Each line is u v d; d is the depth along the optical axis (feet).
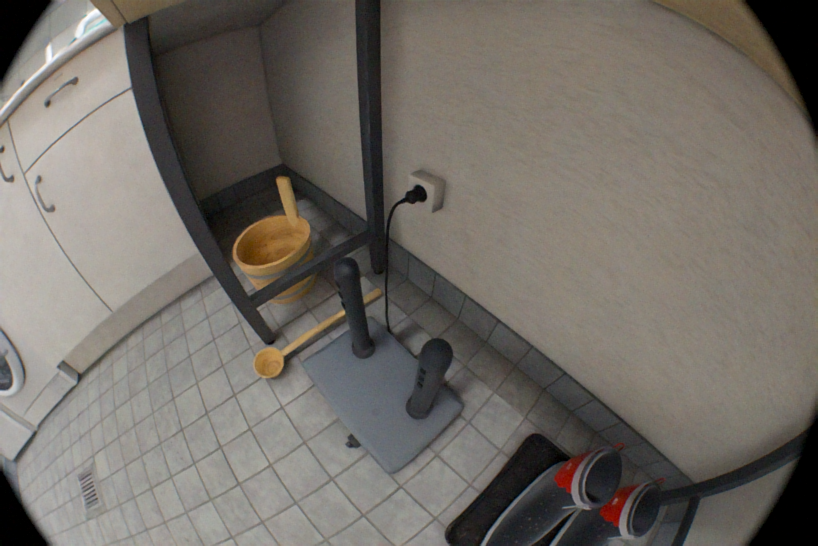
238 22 1.692
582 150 0.825
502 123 1.055
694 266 0.574
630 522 0.473
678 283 0.668
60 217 0.703
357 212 2.704
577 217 1.005
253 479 1.203
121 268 1.433
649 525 0.397
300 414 1.598
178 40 1.330
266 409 1.593
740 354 0.365
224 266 1.314
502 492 1.191
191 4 0.716
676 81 0.323
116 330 1.691
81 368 1.277
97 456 0.763
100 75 0.481
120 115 0.841
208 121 2.595
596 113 0.683
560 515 0.786
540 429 1.492
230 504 1.023
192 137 2.550
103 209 1.082
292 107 2.634
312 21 1.489
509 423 1.551
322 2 1.266
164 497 0.861
